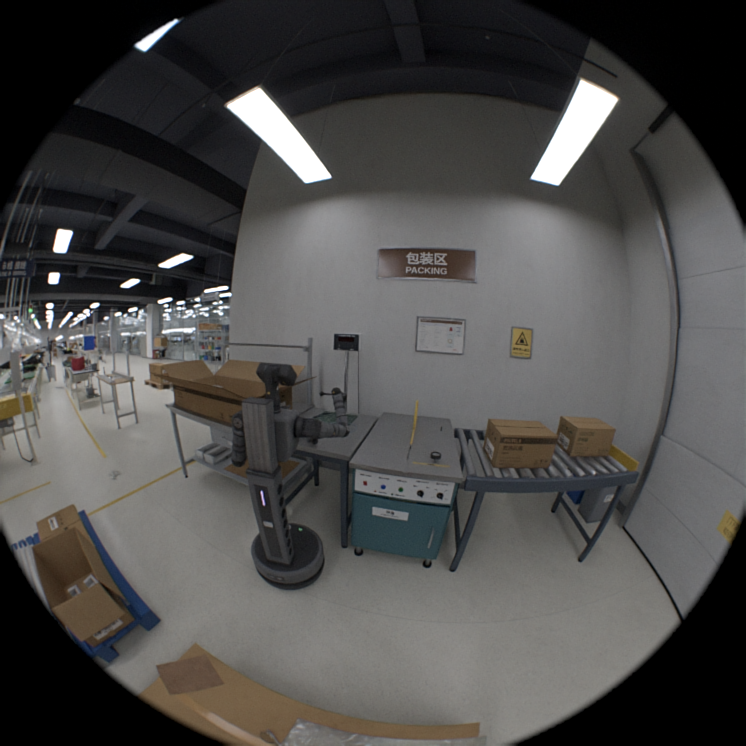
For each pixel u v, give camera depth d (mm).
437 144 1702
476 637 612
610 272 1437
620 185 1019
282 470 1986
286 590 942
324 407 2364
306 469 2089
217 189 2423
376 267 2058
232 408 1470
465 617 763
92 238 3460
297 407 2021
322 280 2204
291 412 1046
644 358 1243
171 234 5235
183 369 1881
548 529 1328
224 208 2861
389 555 1308
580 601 570
